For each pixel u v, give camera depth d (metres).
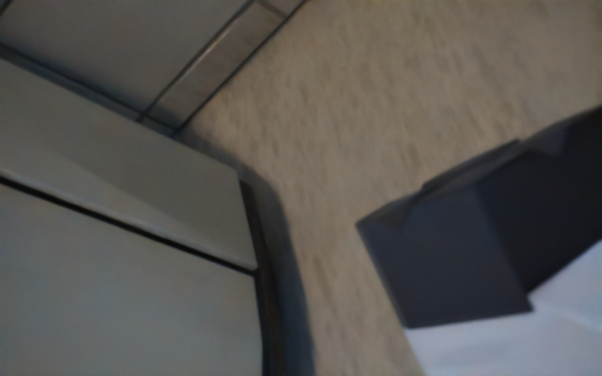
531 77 0.345
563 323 0.051
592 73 0.324
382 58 0.419
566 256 0.055
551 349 0.053
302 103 0.455
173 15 0.472
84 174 0.328
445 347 0.062
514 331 0.055
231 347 0.341
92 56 0.481
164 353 0.315
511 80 0.352
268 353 0.353
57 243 0.301
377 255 0.064
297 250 0.415
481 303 0.057
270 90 0.483
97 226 0.320
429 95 0.385
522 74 0.349
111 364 0.296
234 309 0.353
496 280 0.054
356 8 0.450
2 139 0.306
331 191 0.412
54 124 0.334
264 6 0.482
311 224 0.415
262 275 0.375
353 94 0.426
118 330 0.303
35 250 0.292
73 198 0.316
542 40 0.348
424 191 0.065
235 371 0.338
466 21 0.384
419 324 0.063
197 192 0.379
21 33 0.458
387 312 0.358
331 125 0.430
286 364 0.392
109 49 0.480
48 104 0.339
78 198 0.317
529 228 0.055
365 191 0.394
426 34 0.401
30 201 0.302
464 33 0.383
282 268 0.419
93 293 0.301
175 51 0.491
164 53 0.491
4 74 0.331
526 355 0.055
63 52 0.474
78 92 0.499
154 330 0.315
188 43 0.489
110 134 0.358
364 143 0.407
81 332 0.291
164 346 0.316
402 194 0.376
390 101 0.403
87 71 0.488
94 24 0.465
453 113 0.370
